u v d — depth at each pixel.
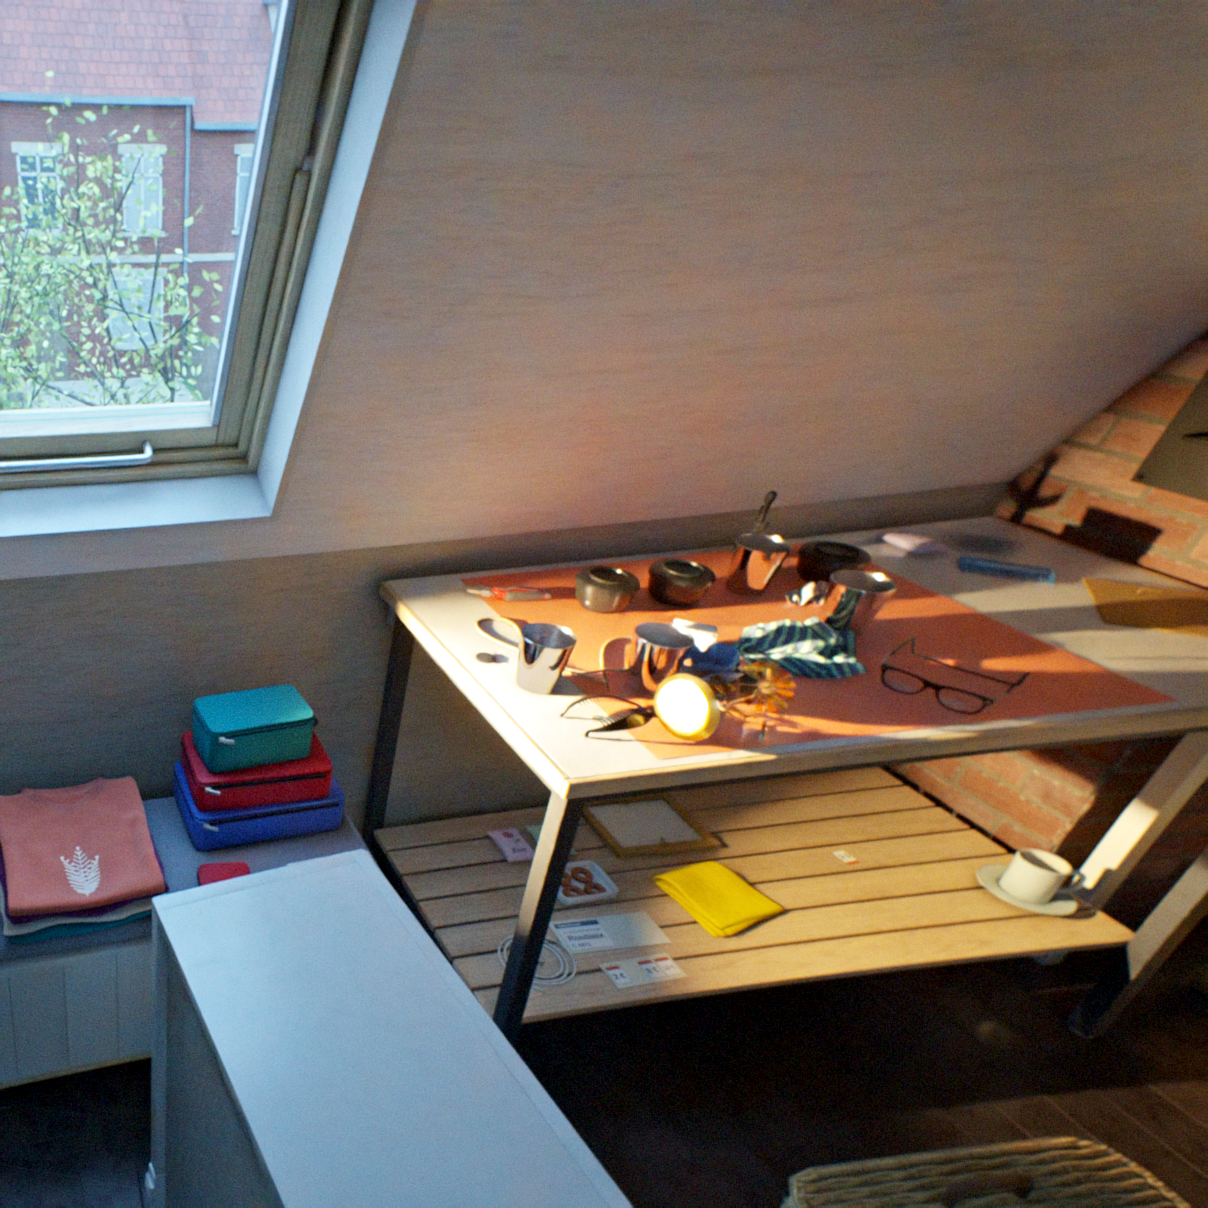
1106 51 1.464
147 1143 1.928
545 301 1.571
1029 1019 2.282
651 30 1.268
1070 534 2.218
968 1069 2.165
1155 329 1.976
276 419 1.764
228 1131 1.289
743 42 1.311
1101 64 1.478
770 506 2.196
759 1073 2.120
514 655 1.791
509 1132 1.132
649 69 1.306
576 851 2.298
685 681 1.541
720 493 2.115
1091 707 1.680
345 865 1.482
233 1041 1.216
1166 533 2.080
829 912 2.161
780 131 1.427
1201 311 1.963
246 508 1.858
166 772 2.207
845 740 1.588
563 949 2.037
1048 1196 1.313
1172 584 2.042
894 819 2.426
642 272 1.569
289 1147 1.106
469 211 1.407
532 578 2.059
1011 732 1.620
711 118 1.384
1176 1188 1.998
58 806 1.927
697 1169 1.939
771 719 1.631
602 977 1.982
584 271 1.541
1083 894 2.312
